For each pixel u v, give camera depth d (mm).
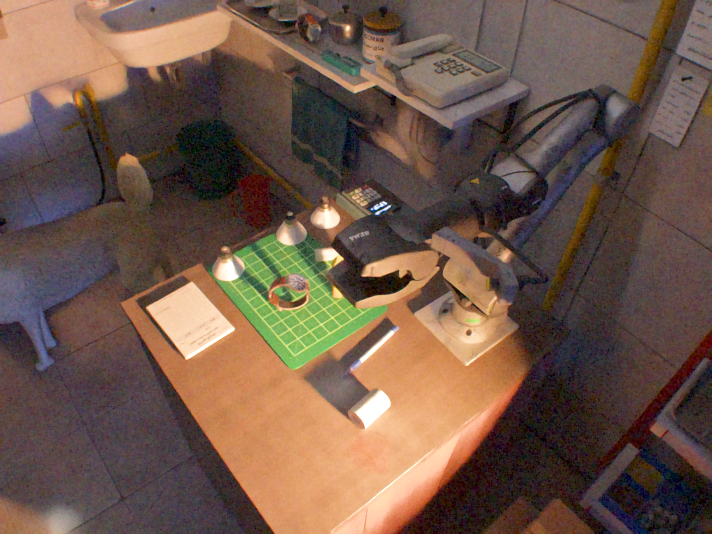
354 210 1157
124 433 1557
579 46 940
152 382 1683
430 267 676
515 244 868
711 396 911
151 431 1566
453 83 992
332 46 1346
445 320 961
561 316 1290
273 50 1795
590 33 911
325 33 1401
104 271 1587
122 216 1531
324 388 887
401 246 629
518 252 657
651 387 1153
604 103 810
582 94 777
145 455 1512
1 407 1590
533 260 1287
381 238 633
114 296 1921
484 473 1372
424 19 1208
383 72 1055
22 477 1440
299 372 907
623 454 1223
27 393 1630
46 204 2095
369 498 761
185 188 2357
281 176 2191
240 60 2018
